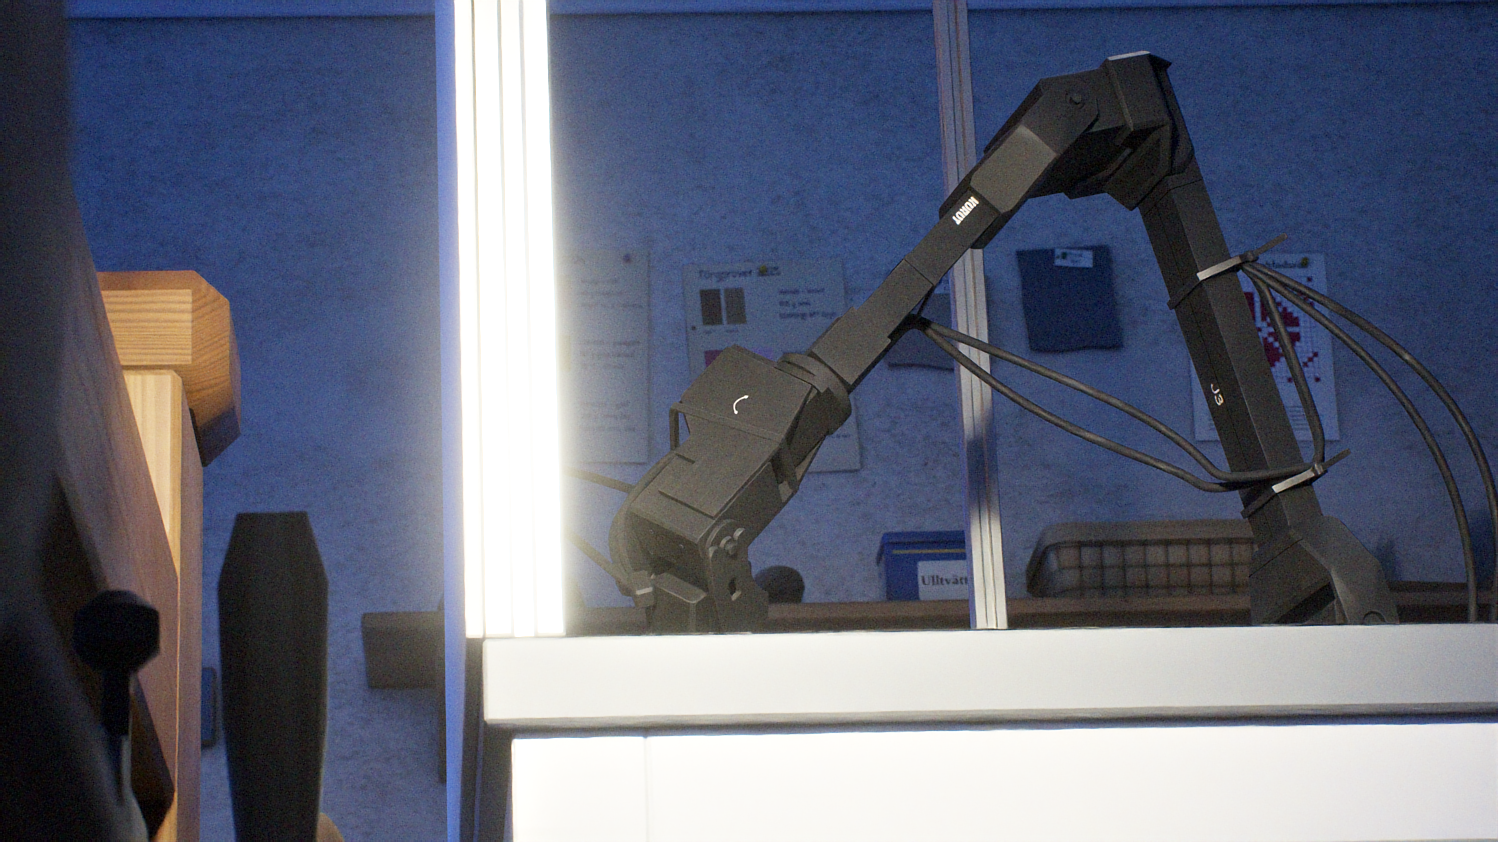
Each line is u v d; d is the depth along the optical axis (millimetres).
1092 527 4303
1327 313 4644
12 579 331
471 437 1428
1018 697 1409
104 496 1200
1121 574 4296
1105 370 4606
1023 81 4728
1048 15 4761
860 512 4528
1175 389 4602
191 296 1560
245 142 4643
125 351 1550
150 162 4627
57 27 371
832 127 4693
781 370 1923
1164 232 2024
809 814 1399
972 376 2362
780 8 4729
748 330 4595
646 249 4625
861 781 1405
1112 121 1984
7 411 326
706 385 1926
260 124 4652
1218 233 2007
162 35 4684
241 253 4594
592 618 4218
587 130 4674
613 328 4587
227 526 4478
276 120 4655
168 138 4639
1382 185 4708
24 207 341
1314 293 1985
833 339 1924
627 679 1401
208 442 1605
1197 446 4579
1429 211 4699
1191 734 1420
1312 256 4669
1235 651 1422
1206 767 1416
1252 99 4737
